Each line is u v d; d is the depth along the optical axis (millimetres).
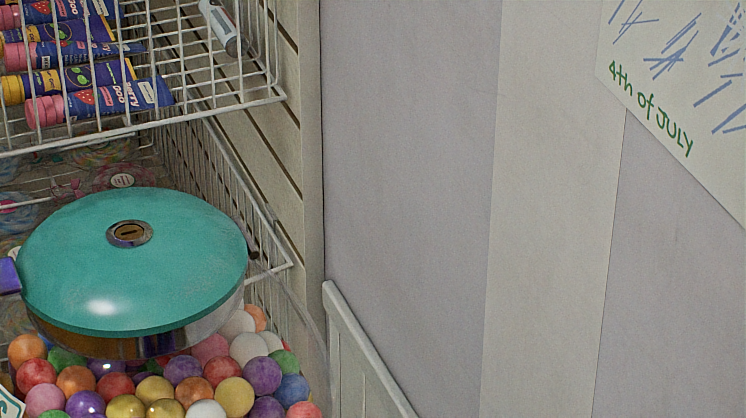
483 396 1114
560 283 944
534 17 897
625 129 823
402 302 1243
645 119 796
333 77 1286
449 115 1058
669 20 752
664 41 761
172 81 1815
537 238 962
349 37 1224
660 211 806
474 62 997
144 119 2039
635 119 810
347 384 1429
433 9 1043
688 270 792
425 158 1121
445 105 1061
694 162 759
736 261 745
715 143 737
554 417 999
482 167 1022
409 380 1271
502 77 959
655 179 804
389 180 1208
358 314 1368
